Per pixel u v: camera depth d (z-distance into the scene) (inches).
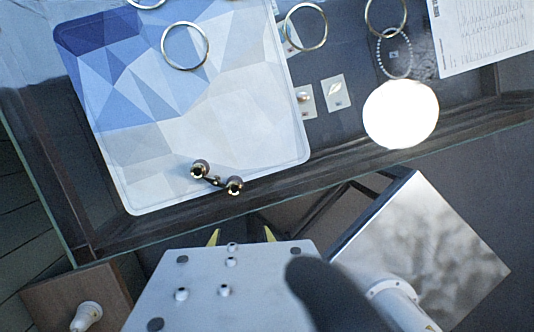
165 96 16.31
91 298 28.48
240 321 3.85
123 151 16.59
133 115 16.29
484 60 18.19
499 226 64.29
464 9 17.46
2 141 31.62
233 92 16.70
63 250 35.00
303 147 17.78
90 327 29.02
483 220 63.53
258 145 17.44
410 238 20.57
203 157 17.19
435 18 17.34
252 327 3.74
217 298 4.36
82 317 26.90
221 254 5.77
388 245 20.47
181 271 5.16
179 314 4.02
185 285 4.54
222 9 15.82
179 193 17.41
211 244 8.19
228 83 16.58
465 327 68.33
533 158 62.12
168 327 3.78
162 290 4.60
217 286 4.67
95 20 15.20
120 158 16.64
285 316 3.93
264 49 16.46
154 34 15.65
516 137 60.72
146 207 17.33
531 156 61.97
